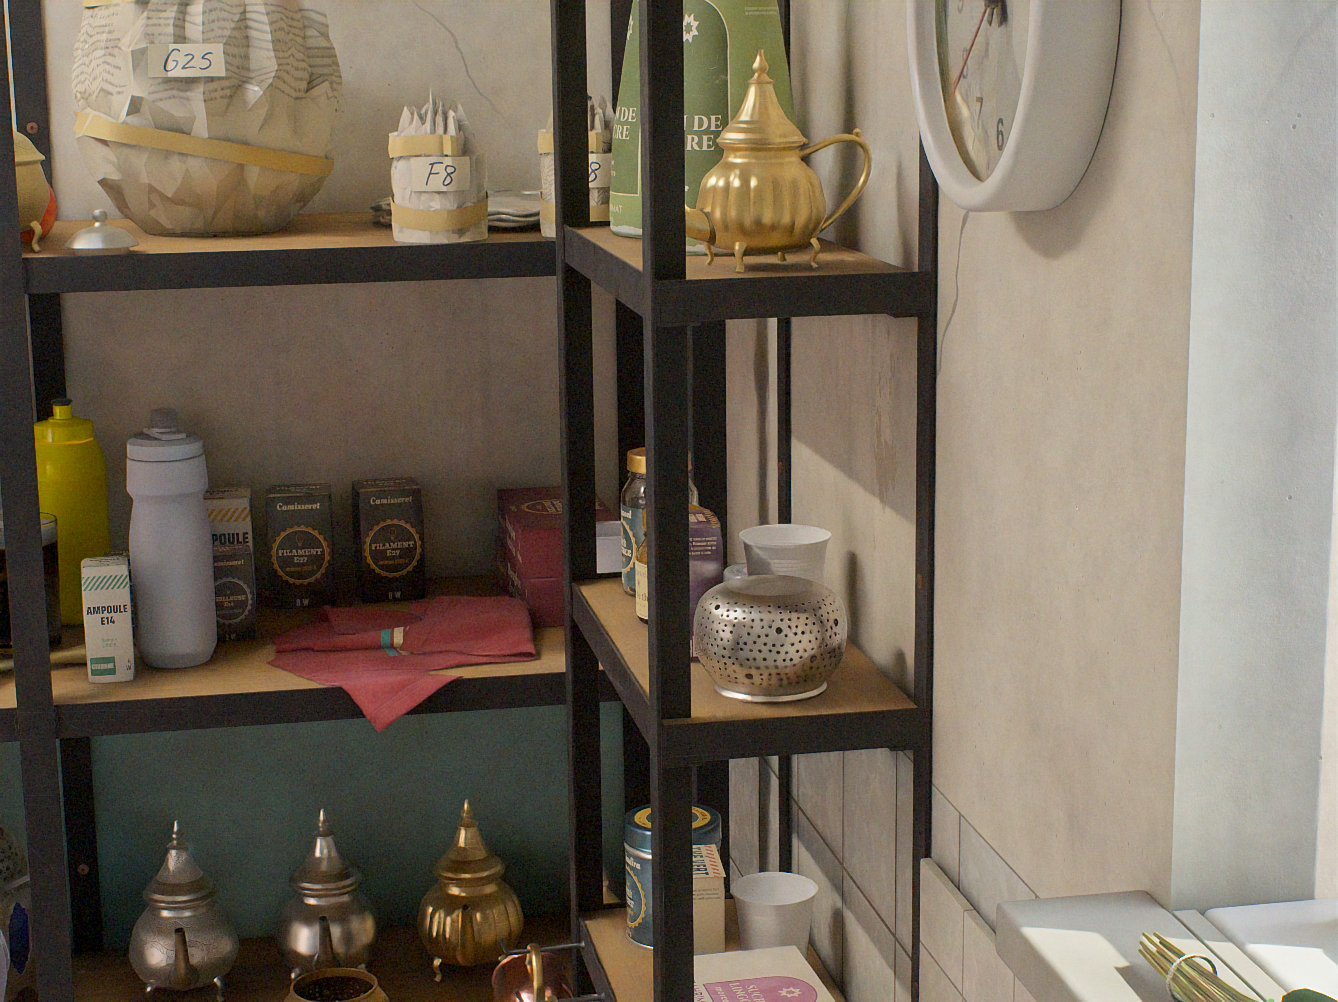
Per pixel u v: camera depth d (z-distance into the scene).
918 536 1.598
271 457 2.372
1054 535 1.344
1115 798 1.270
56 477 2.215
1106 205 1.239
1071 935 1.167
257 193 2.068
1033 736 1.399
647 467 1.551
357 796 2.462
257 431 2.364
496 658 2.109
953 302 1.510
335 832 2.465
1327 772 1.203
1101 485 1.267
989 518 1.460
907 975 1.700
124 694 2.021
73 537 2.229
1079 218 1.279
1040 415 1.357
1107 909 1.200
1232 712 1.185
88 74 2.064
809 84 1.849
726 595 1.631
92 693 2.025
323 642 2.134
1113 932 1.171
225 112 2.025
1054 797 1.367
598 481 2.441
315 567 2.295
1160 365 1.178
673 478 1.562
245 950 2.431
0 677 2.078
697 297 1.512
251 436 2.364
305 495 2.282
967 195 1.323
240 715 2.010
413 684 2.028
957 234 1.494
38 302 2.293
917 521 1.598
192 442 2.068
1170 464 1.172
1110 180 1.231
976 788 1.515
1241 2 1.110
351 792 2.459
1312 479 1.167
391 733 2.455
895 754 1.702
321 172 2.119
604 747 2.502
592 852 2.043
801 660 1.610
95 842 2.414
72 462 2.217
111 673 2.054
